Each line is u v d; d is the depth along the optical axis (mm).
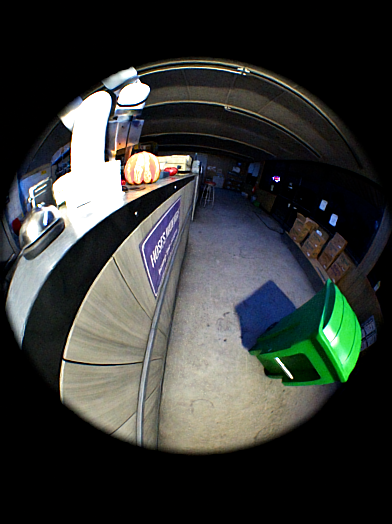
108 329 112
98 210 121
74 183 83
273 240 2337
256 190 5291
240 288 1250
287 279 1435
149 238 258
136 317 215
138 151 2357
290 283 1376
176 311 970
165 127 1971
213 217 2713
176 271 873
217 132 2231
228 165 6715
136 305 218
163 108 900
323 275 1244
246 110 732
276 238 2462
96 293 99
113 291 136
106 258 119
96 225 92
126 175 261
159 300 400
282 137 1182
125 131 133
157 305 383
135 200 163
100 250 105
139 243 212
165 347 618
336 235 1103
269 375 479
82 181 94
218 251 1715
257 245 2028
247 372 563
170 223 446
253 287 1277
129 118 104
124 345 148
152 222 262
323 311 255
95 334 83
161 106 781
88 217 104
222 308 1046
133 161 229
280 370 420
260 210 4402
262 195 4686
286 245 2293
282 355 347
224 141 3017
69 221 95
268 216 3904
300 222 1831
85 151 75
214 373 575
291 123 530
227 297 1147
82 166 92
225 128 1813
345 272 863
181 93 466
